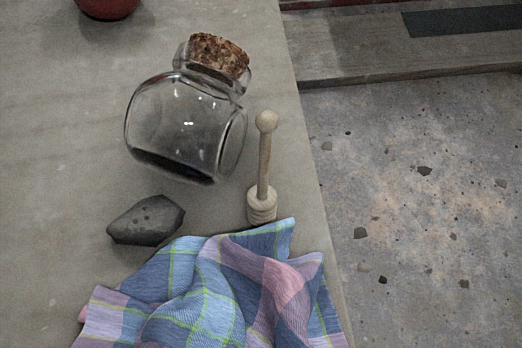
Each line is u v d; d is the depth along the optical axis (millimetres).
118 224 341
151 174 388
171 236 363
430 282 1147
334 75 1402
